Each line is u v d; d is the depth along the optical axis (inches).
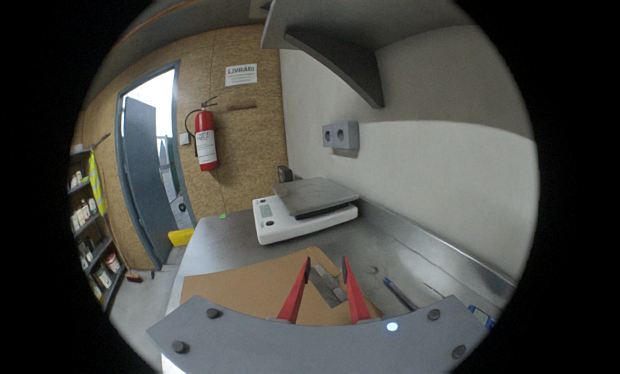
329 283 8.88
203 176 40.91
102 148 16.70
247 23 29.22
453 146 6.56
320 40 8.26
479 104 3.44
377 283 8.37
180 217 91.82
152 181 49.38
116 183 24.67
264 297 8.16
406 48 6.79
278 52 38.04
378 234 13.80
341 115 18.68
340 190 17.37
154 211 47.61
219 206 45.02
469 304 2.84
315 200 15.30
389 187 13.64
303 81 26.94
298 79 29.02
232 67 34.69
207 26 22.79
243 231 16.53
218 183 43.29
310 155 31.32
